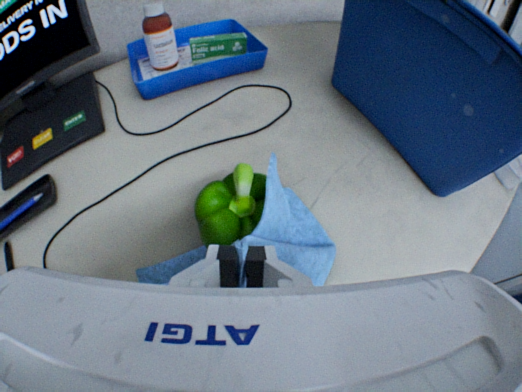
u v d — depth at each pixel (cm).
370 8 23.5
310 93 38.8
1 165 25.2
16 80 21.8
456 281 7.0
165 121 33.5
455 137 23.3
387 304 6.3
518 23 72.3
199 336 5.2
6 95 21.9
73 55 26.2
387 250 26.7
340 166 31.9
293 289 7.3
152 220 26.3
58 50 23.9
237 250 11.2
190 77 35.3
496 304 5.1
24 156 26.7
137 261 24.0
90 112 30.9
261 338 5.3
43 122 28.8
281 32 50.0
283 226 19.5
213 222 18.7
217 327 5.5
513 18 86.3
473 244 27.8
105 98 35.7
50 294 5.5
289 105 36.3
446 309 5.7
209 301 6.5
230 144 32.2
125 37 38.6
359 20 26.3
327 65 44.1
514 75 12.1
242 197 18.3
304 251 18.1
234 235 18.6
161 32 31.9
